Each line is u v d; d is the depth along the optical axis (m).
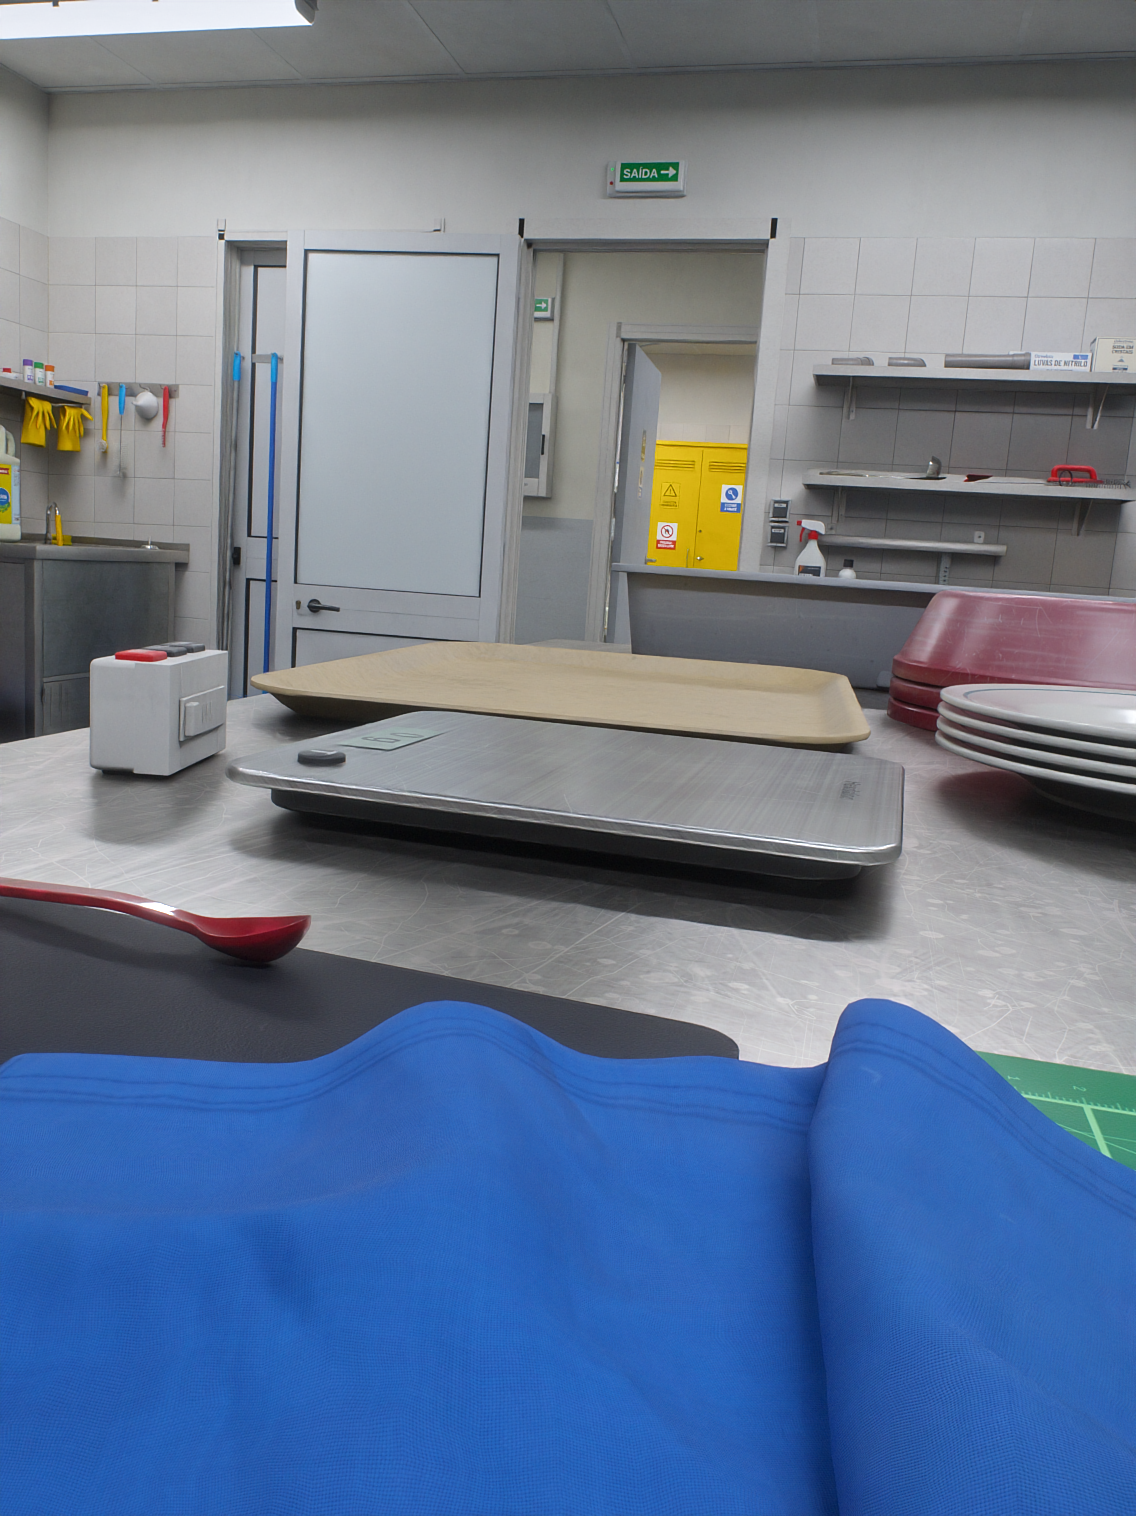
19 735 3.933
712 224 4.003
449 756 0.474
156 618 4.517
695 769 0.483
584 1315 0.148
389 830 0.428
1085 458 3.821
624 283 5.813
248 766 0.425
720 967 0.305
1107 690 0.701
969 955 0.329
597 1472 0.120
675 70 3.945
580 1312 0.148
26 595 3.850
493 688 0.853
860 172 3.872
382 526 4.358
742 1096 0.216
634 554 6.580
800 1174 0.195
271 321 4.570
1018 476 3.879
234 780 0.422
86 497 4.751
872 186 3.868
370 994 0.263
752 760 0.515
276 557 4.693
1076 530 3.855
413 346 4.242
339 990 0.264
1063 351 3.795
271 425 4.562
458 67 4.035
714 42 3.716
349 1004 0.256
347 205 4.317
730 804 0.415
